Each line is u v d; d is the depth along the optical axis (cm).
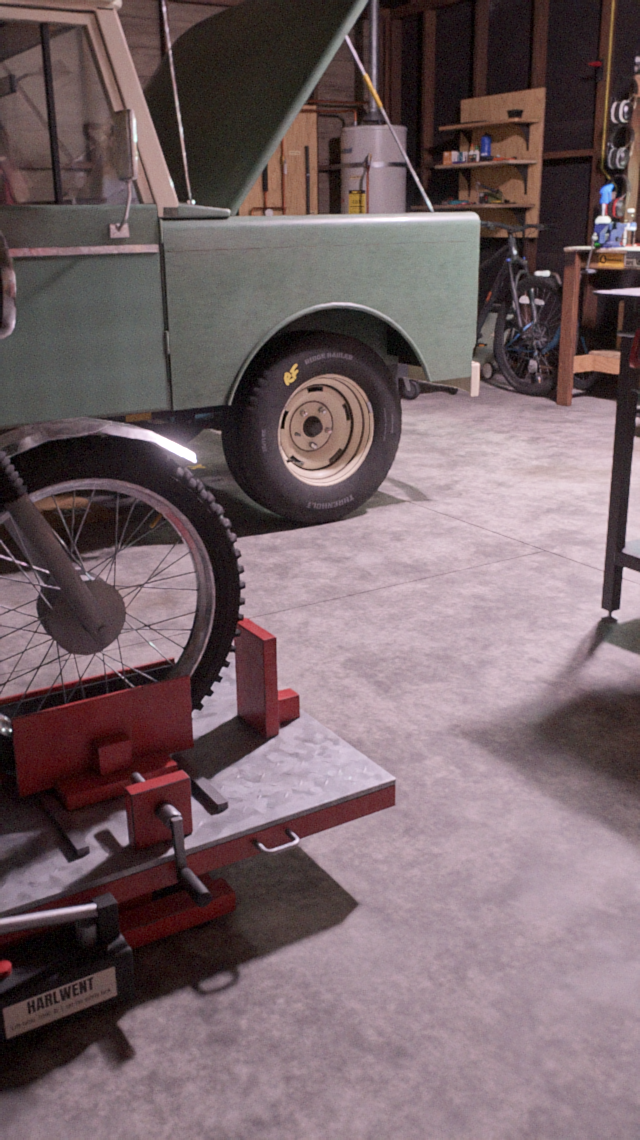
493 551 359.3
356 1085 139.9
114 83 309.3
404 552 359.9
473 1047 145.9
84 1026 150.9
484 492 435.3
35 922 145.4
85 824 170.2
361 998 155.4
